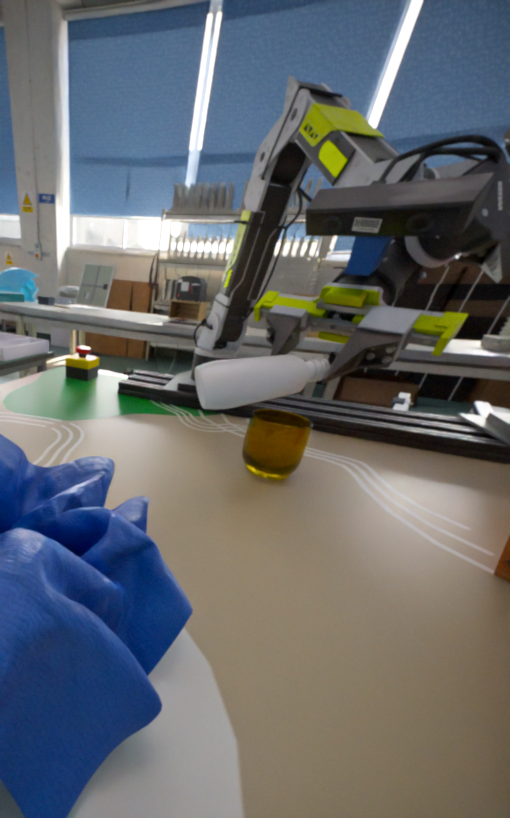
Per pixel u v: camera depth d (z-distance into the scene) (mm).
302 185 3893
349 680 239
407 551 369
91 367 892
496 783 205
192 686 223
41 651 157
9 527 313
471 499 486
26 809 158
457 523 428
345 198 340
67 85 4807
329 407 739
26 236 5338
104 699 174
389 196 319
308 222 366
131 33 4331
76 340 5348
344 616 284
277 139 537
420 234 320
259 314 441
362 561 346
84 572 197
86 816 171
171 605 228
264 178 571
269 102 4105
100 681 174
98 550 228
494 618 304
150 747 194
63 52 4637
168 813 174
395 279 369
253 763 194
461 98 3687
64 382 860
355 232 348
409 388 2281
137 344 5051
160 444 559
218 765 191
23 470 339
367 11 3705
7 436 536
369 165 405
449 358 2051
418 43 3667
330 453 587
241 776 188
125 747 193
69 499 264
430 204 300
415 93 3760
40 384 823
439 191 300
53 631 157
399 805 189
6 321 6217
